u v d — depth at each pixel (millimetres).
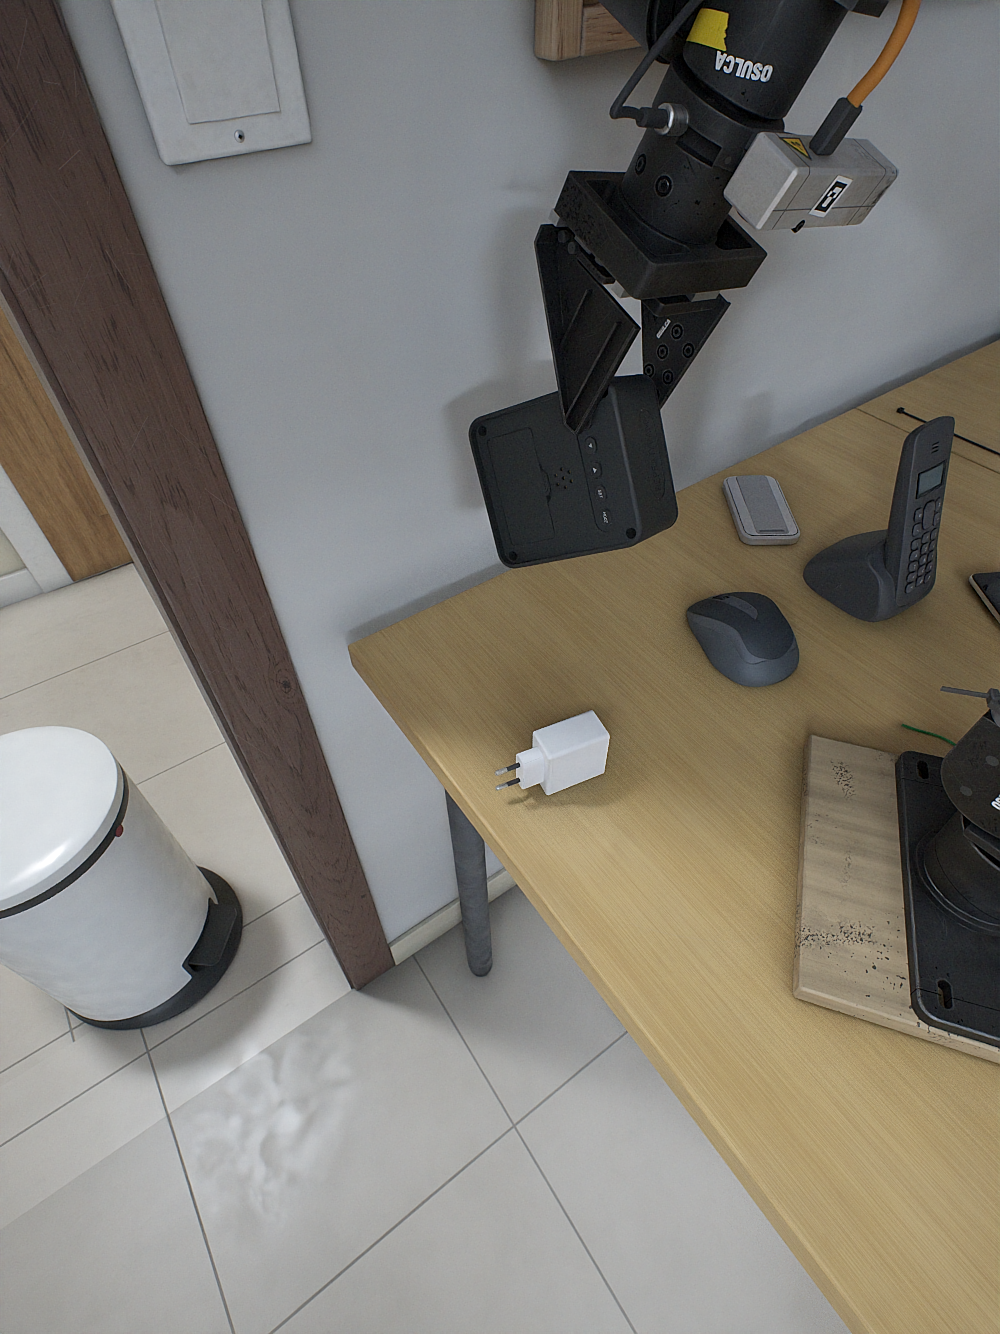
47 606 1797
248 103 382
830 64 598
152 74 357
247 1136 1034
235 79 373
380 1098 1060
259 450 512
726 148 333
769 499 749
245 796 1412
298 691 669
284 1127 1040
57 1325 912
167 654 1678
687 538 728
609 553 715
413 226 480
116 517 506
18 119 342
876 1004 413
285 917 1246
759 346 764
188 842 1347
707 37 315
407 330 521
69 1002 1068
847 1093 398
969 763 381
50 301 388
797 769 539
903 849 471
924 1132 386
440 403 575
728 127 326
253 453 511
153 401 445
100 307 401
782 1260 935
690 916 464
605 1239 950
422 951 1201
